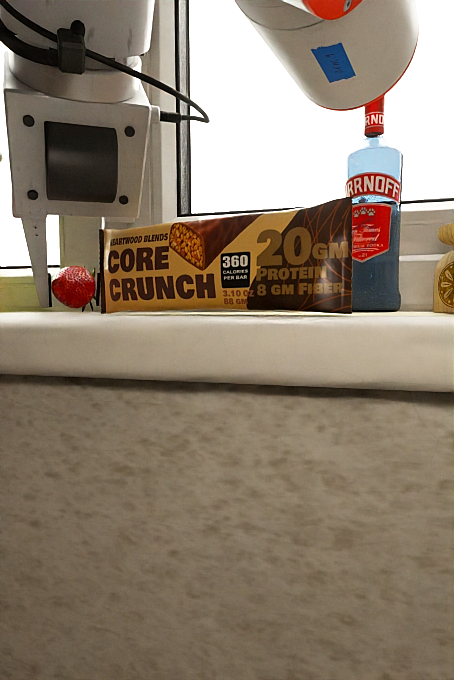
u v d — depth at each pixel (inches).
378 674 8.29
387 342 6.57
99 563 9.68
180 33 18.43
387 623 8.19
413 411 7.84
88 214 12.57
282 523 8.58
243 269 11.07
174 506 9.14
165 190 18.08
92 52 9.35
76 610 9.91
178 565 9.20
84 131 10.82
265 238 10.78
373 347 6.61
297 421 8.37
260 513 8.68
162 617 9.37
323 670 8.56
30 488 10.02
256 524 8.71
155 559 9.33
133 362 7.63
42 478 9.92
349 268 10.08
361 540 8.21
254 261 10.94
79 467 9.66
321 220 10.18
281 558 8.63
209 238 11.50
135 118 11.14
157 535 9.28
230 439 8.73
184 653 9.30
